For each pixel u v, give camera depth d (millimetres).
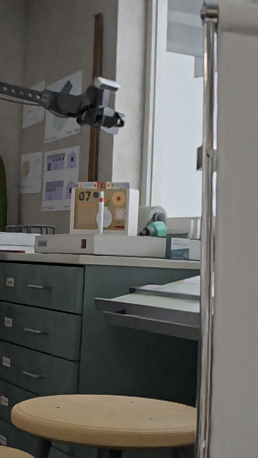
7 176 4699
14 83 4672
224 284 970
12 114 4682
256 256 973
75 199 2786
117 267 2338
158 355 2403
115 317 2010
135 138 3728
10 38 4644
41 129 4447
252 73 986
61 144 4208
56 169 4254
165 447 1272
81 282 2306
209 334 963
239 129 984
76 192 2783
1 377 2820
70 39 4125
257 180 981
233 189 980
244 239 975
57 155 4243
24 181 4648
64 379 2364
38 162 4470
